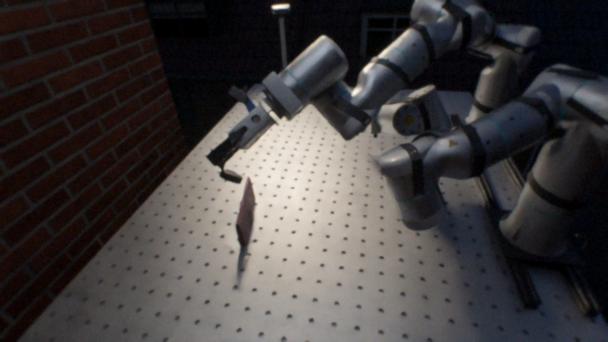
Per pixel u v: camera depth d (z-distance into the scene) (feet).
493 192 3.197
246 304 2.374
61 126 3.120
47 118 2.972
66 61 3.108
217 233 2.995
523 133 1.993
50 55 2.943
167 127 4.810
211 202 3.375
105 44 3.551
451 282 2.464
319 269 2.615
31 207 2.893
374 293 2.412
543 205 2.324
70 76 3.166
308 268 2.627
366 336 2.143
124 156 3.995
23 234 2.839
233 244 2.874
